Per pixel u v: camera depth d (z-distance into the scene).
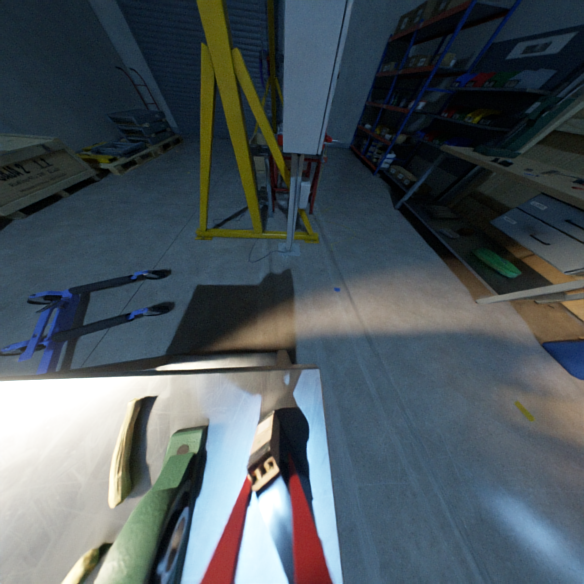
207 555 0.141
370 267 1.467
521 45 1.505
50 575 0.130
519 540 0.591
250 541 0.147
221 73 0.598
